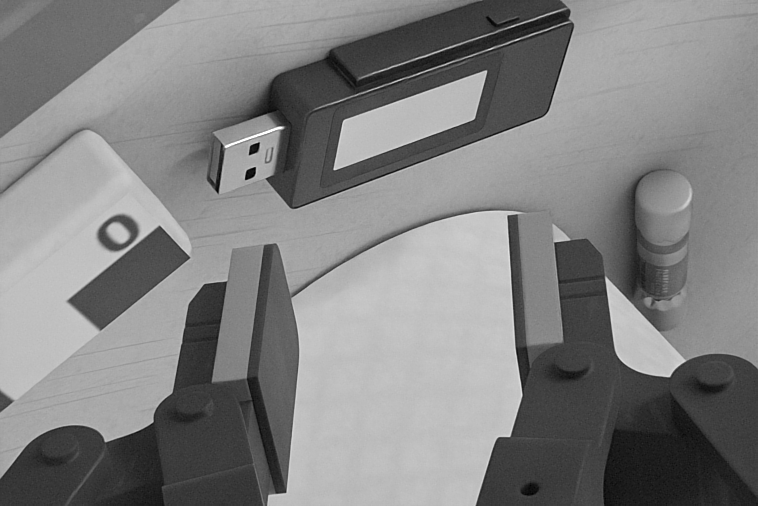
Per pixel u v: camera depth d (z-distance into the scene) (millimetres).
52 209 310
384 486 365
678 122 436
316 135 337
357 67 339
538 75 366
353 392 376
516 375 375
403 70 343
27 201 312
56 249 309
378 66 340
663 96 424
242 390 272
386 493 365
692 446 251
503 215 413
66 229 308
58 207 310
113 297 326
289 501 374
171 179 341
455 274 391
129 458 266
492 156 399
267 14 325
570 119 407
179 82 324
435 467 364
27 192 313
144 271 326
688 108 434
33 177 314
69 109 312
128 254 320
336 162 347
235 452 255
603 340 271
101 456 259
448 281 389
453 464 363
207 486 243
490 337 380
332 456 372
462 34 350
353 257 394
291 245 378
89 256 314
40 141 313
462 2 356
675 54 414
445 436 367
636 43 402
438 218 403
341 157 347
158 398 388
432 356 377
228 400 265
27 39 295
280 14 327
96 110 316
